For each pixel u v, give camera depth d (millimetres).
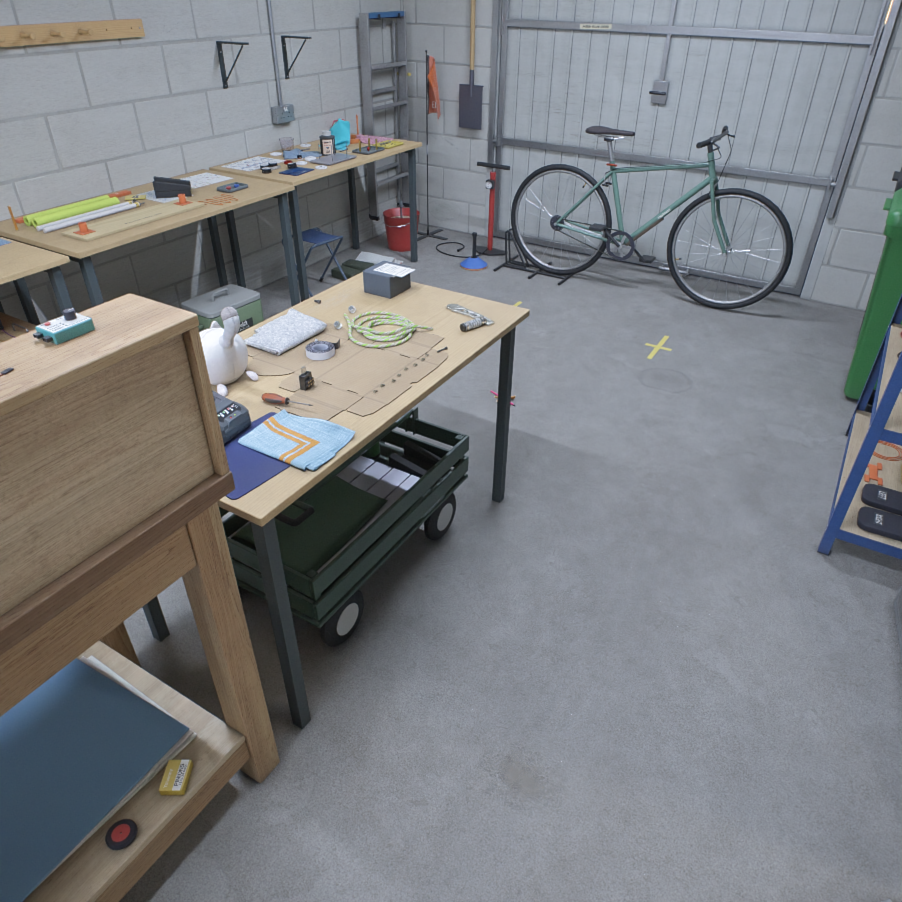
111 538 1066
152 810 1426
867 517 2312
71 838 1360
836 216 3940
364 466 2347
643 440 2938
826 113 3761
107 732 1551
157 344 1006
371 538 1937
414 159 4344
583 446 2896
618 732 1804
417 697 1887
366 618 2116
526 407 3152
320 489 2186
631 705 1872
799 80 3751
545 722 1827
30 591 971
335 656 1997
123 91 3186
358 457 2162
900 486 2491
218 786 1542
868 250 3941
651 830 1597
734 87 3925
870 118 3638
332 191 4616
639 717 1841
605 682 1932
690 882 1505
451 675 1947
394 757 1742
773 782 1694
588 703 1876
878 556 2361
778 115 3881
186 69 3425
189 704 1634
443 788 1676
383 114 4824
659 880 1508
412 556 2342
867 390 2876
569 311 4053
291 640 1623
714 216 3804
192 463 1164
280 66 3920
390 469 2336
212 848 1555
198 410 1139
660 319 3971
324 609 1834
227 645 1397
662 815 1626
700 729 1813
